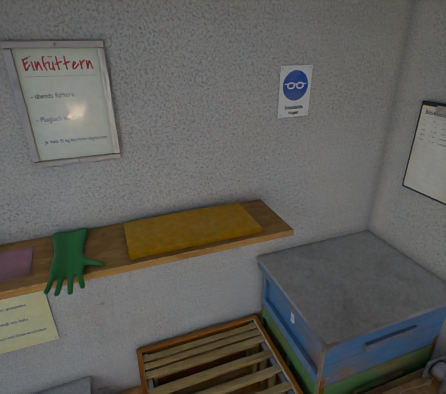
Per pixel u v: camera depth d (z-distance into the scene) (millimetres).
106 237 979
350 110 1196
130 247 900
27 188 917
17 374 1151
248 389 1357
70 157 919
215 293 1326
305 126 1156
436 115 1077
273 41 994
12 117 836
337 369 1047
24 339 1099
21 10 757
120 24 837
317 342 976
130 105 924
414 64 1149
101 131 920
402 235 1316
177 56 915
